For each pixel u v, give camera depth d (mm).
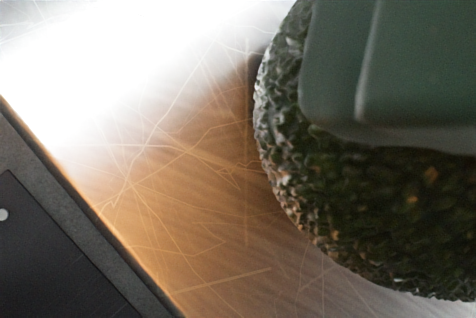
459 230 77
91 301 939
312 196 93
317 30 70
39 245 920
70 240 938
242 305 136
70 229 952
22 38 124
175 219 132
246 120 140
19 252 909
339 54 61
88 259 945
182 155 134
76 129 127
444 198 76
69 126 126
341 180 87
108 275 966
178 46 136
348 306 145
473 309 158
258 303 137
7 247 904
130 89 132
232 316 135
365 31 57
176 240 132
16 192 916
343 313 144
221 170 137
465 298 99
